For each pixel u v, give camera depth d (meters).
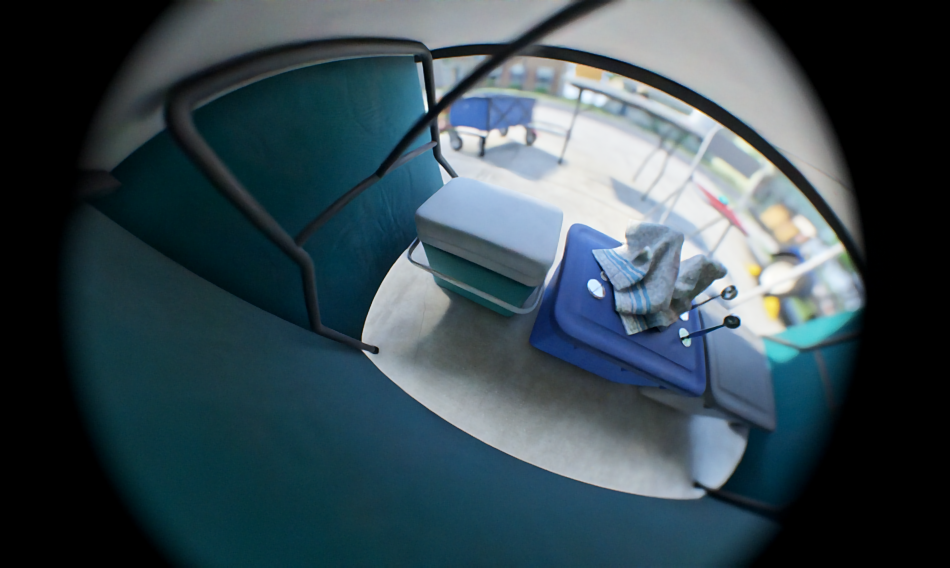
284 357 0.194
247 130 0.133
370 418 0.208
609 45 0.095
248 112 0.119
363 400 0.247
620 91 0.593
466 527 0.089
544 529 0.098
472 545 0.070
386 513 0.078
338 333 0.370
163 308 0.059
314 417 0.138
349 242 0.395
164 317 0.057
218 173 0.082
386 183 0.428
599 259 0.373
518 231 0.369
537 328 0.501
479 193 0.447
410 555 0.050
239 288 0.209
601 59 0.144
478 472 0.191
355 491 0.084
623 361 0.253
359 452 0.132
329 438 0.124
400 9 0.069
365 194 0.387
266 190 0.203
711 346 0.228
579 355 0.401
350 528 0.053
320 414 0.149
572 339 0.287
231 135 0.117
